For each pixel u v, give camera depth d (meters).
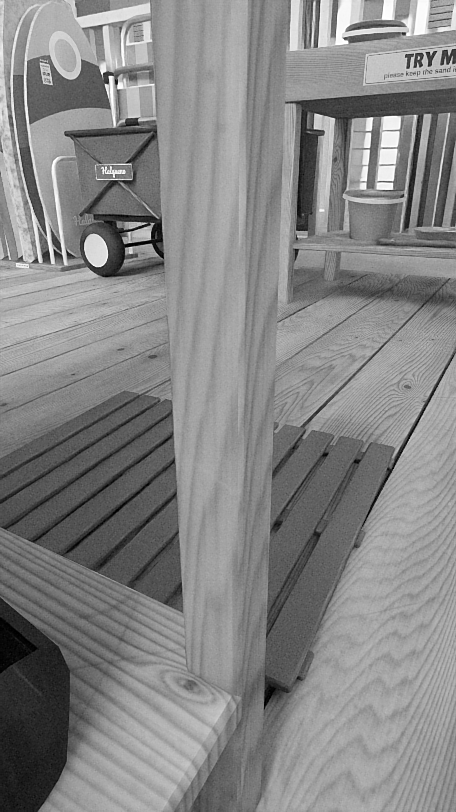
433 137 2.895
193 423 0.180
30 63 1.767
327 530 0.499
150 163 1.619
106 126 2.106
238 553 0.195
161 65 0.140
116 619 0.265
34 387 0.883
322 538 0.488
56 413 0.784
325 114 1.500
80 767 0.198
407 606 0.429
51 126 1.878
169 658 0.243
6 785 0.166
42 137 1.852
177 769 0.198
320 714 0.343
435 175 1.681
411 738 0.328
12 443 0.696
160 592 0.425
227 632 0.212
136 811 0.185
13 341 1.134
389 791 0.300
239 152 0.139
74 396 0.845
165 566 0.453
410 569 0.469
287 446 0.655
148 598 0.278
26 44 1.819
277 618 0.399
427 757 0.317
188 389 0.176
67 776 0.196
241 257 0.150
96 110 2.048
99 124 2.072
